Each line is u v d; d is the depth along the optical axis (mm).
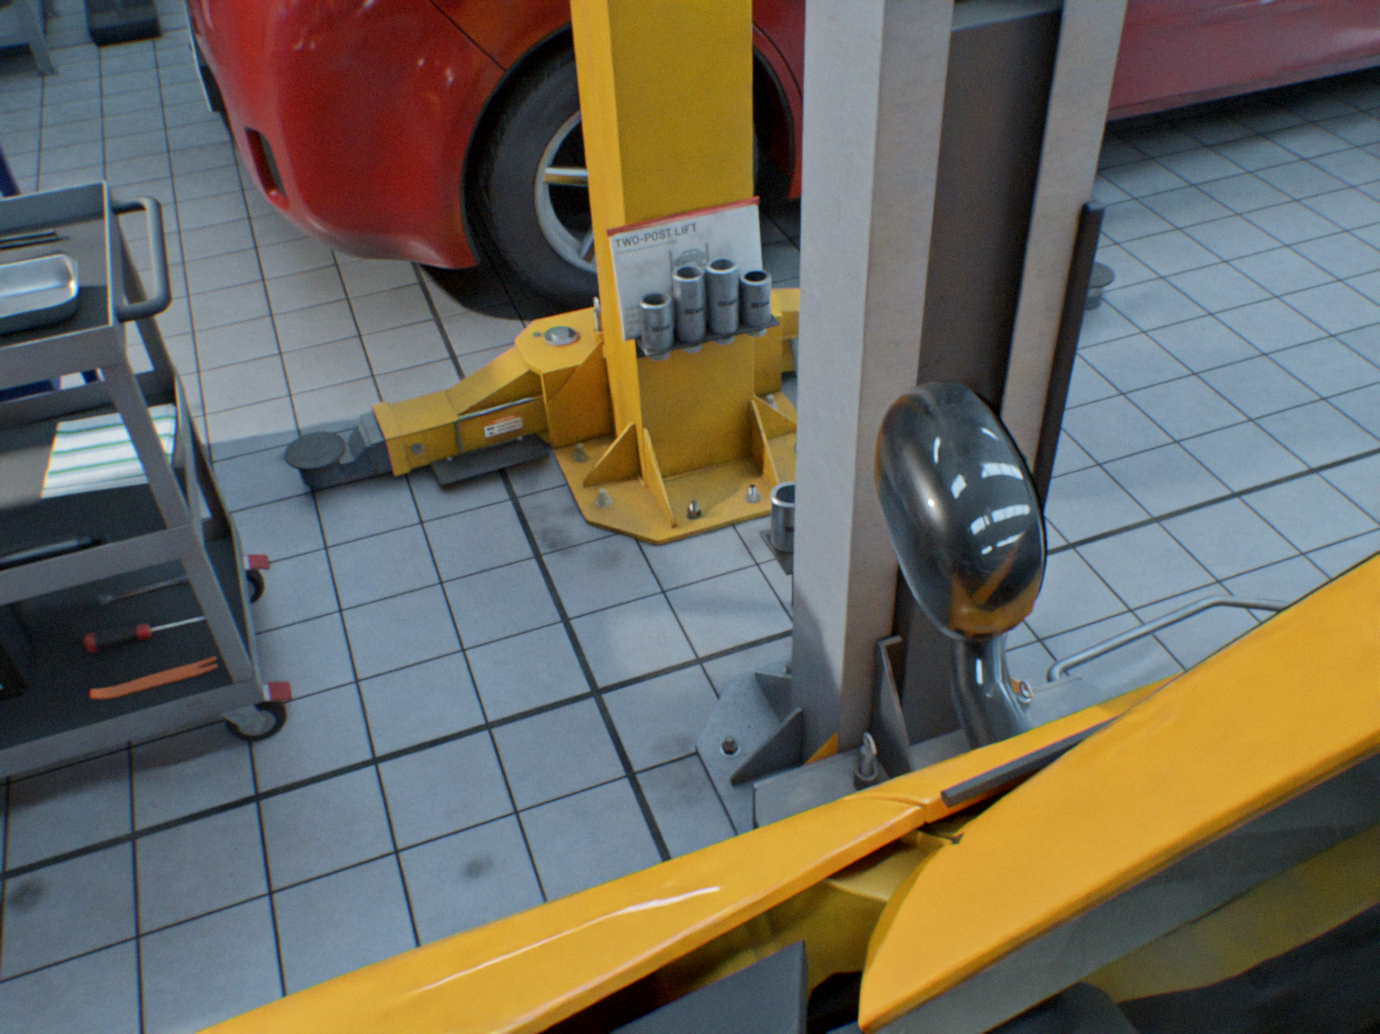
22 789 2099
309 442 2621
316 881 1943
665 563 2462
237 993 1806
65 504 1909
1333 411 2755
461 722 2174
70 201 1889
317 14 2480
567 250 2990
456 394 2686
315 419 2870
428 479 2689
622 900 746
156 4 5090
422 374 2993
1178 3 3148
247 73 2610
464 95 2625
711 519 2532
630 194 2189
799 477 1698
